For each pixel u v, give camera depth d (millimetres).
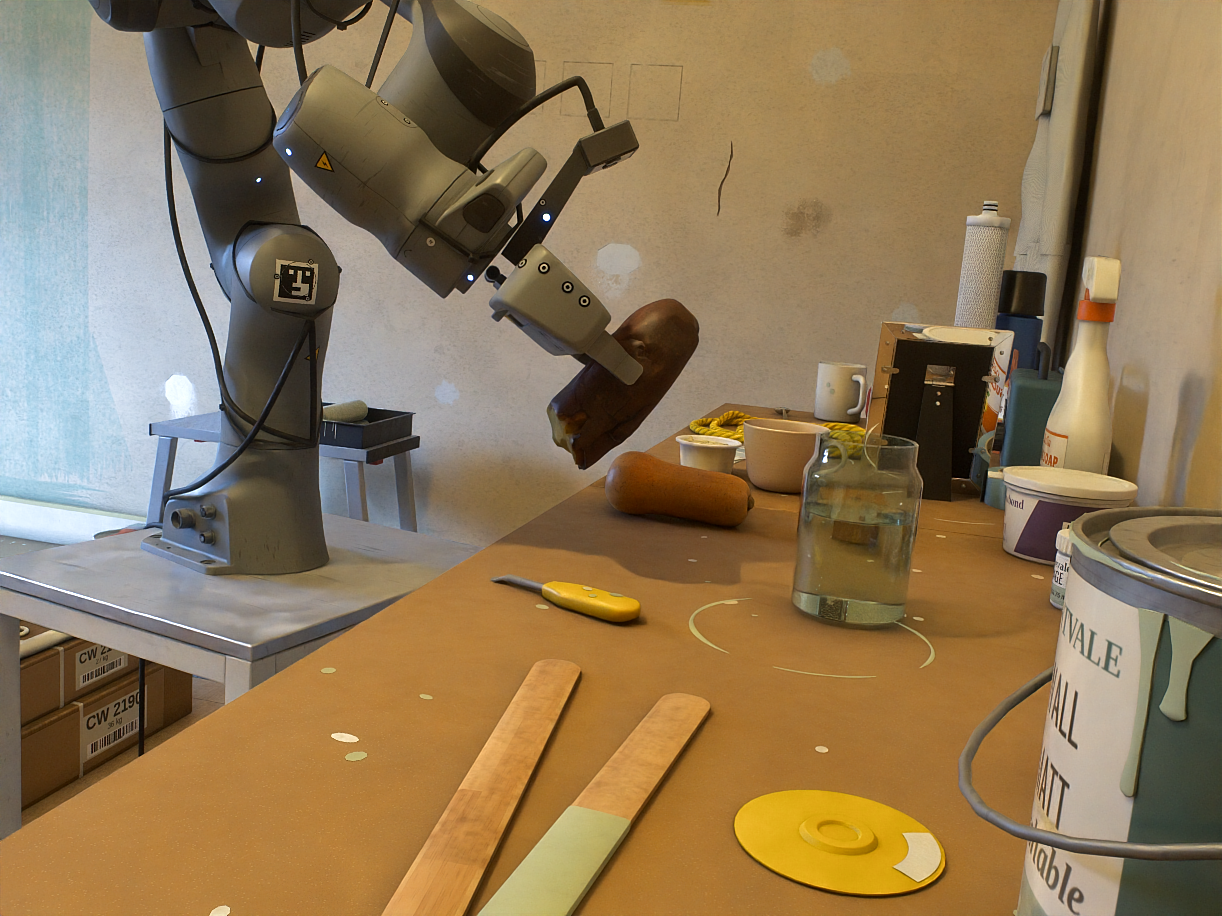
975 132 2721
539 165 825
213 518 1293
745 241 2894
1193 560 345
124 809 447
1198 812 283
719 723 580
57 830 428
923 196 2771
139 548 1351
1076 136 2042
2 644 1251
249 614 1148
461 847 429
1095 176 2028
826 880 432
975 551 1015
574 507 1063
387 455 2841
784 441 1187
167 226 3302
